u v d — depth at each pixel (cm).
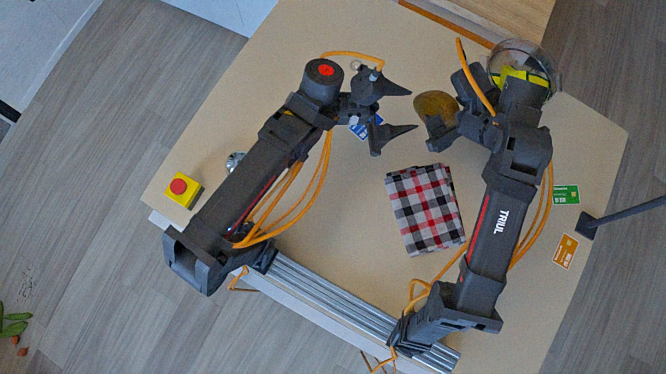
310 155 110.3
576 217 106.3
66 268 189.0
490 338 99.0
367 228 105.8
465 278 54.3
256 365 179.5
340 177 108.9
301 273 100.6
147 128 206.4
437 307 58.1
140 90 211.7
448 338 99.2
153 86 212.2
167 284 187.9
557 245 104.5
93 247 191.7
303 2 122.0
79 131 206.4
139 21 222.5
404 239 104.1
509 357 97.8
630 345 179.4
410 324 81.6
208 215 59.3
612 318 183.0
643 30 223.7
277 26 119.9
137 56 216.8
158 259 190.6
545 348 98.1
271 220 106.2
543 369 178.0
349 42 118.5
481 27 124.4
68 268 189.0
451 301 57.3
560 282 102.1
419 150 110.7
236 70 116.4
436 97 75.0
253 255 83.2
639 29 223.8
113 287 187.2
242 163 62.6
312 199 68.9
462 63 54.5
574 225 105.7
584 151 110.8
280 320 184.4
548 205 61.8
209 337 182.3
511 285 102.1
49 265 189.2
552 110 113.8
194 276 61.8
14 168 201.6
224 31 219.9
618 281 187.3
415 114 113.1
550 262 103.4
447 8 120.6
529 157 51.0
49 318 182.7
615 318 182.9
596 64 216.5
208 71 214.0
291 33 119.3
